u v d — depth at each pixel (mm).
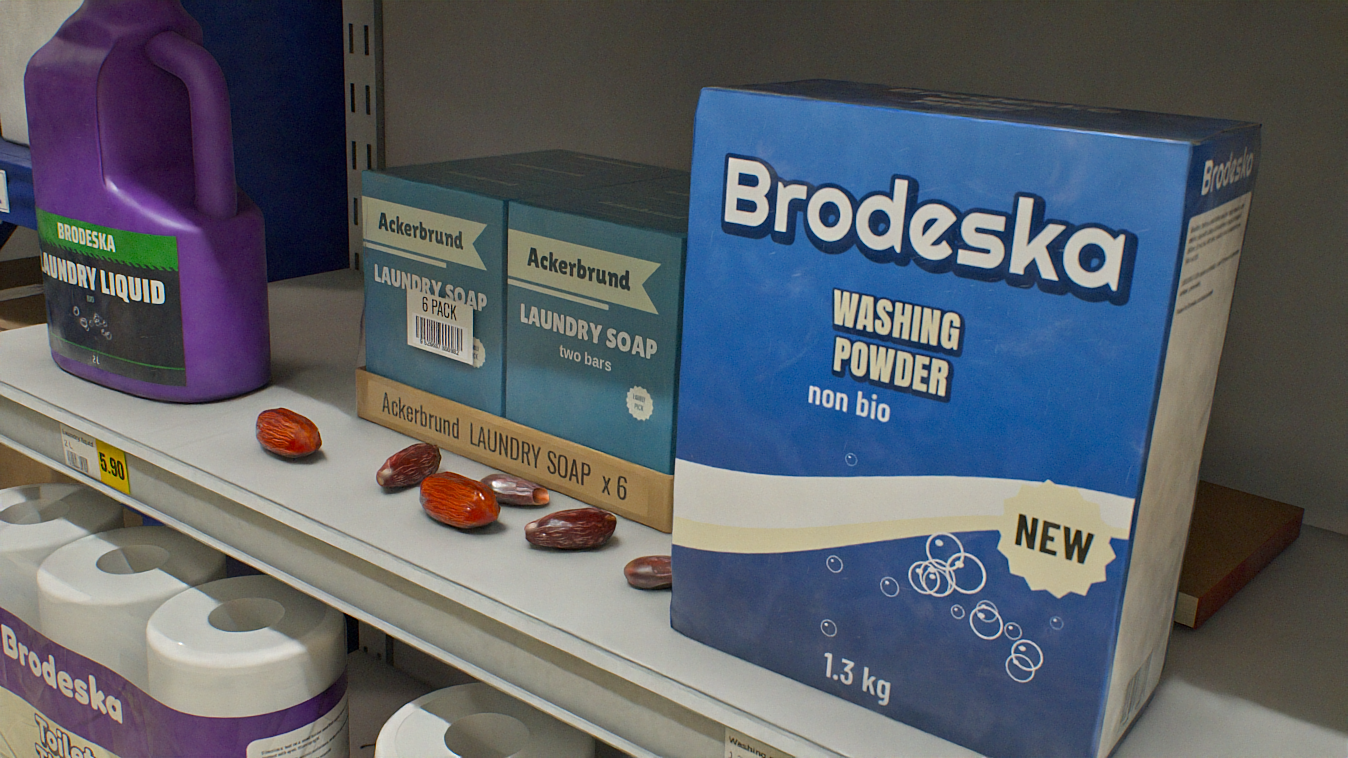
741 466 531
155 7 790
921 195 459
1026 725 482
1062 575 460
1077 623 461
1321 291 706
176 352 807
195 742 719
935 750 497
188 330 804
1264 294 724
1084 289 433
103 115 783
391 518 674
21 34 1287
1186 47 722
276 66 1139
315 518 670
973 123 443
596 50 974
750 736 508
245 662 708
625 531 673
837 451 502
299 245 1201
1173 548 504
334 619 755
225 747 718
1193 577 607
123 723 759
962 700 495
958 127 446
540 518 647
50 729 809
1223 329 491
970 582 481
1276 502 701
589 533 642
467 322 734
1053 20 763
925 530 488
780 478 521
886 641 508
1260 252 721
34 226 1249
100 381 843
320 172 1201
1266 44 697
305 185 1191
